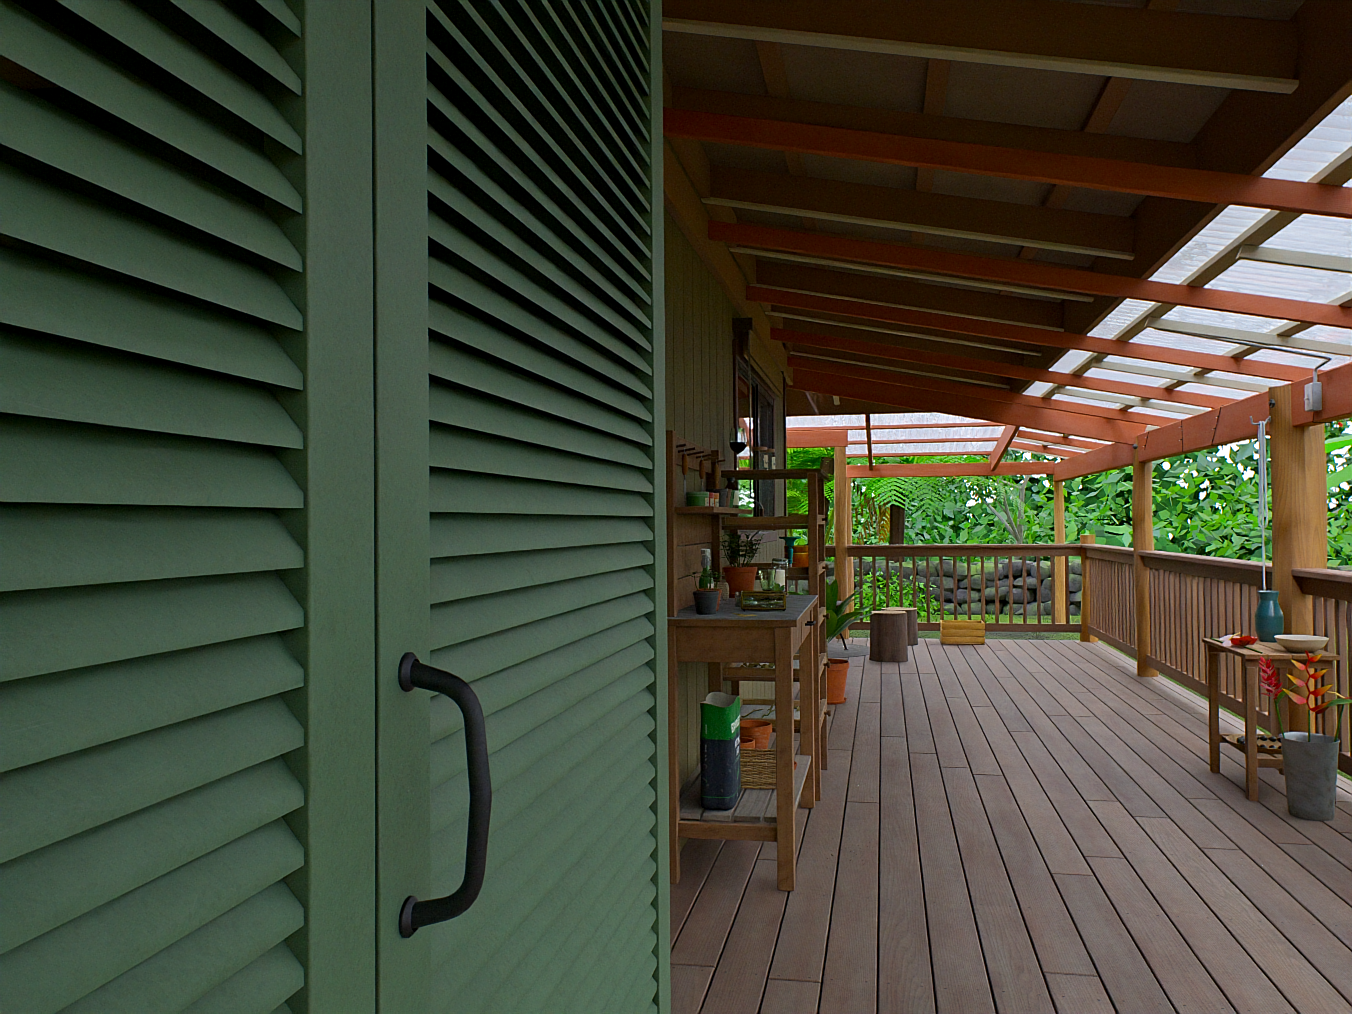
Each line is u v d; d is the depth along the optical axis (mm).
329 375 478
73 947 336
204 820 397
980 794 4546
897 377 7784
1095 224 4127
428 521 579
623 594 1023
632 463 1066
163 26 398
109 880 344
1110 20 2577
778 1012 2544
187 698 383
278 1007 454
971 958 2847
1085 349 5219
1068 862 3636
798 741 5665
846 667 6827
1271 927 3052
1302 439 4950
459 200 639
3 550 309
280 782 448
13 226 309
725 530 4988
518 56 1239
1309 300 4065
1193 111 3168
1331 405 4529
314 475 464
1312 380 4724
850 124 3500
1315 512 4939
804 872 3553
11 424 325
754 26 2739
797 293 5489
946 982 2701
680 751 3829
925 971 2767
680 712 3838
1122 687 7391
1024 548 10282
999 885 3412
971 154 2962
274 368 440
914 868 3583
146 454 376
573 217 1224
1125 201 4060
